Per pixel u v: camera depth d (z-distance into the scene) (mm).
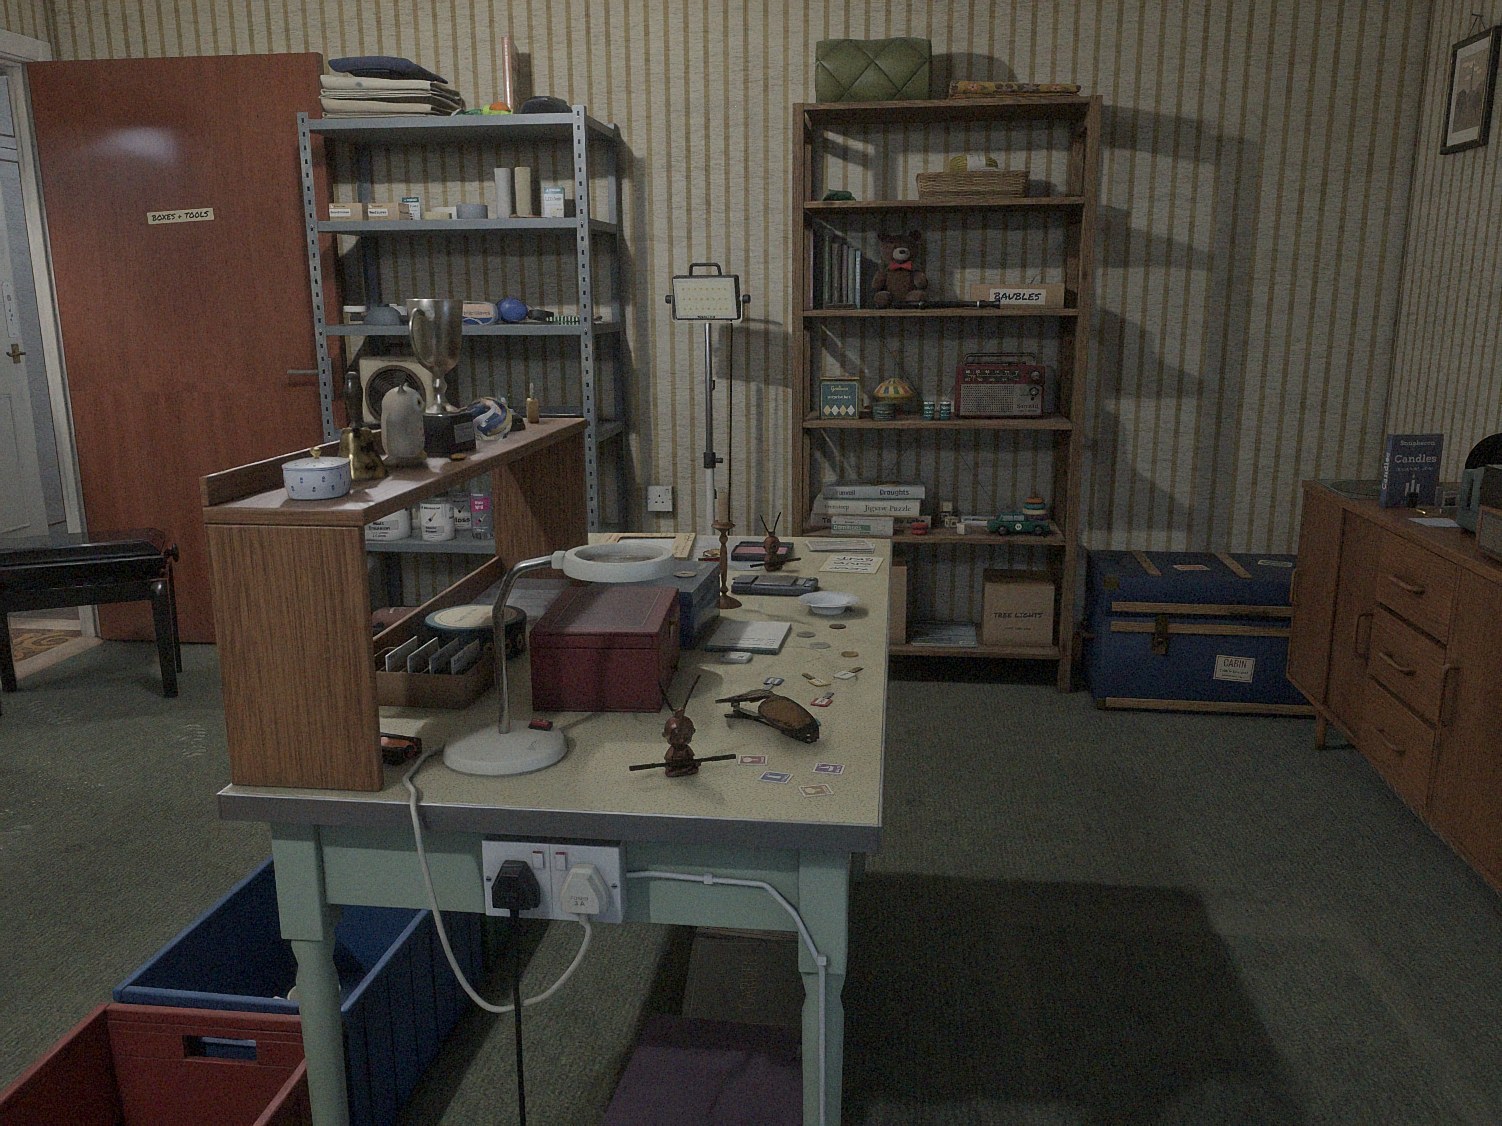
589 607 1578
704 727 1435
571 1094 1932
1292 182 3766
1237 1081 1953
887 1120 1866
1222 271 3850
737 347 4098
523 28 3957
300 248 4052
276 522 1200
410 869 1305
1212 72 3726
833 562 2290
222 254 4091
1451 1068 1982
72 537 3798
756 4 3850
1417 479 2882
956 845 2789
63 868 2706
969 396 3775
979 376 3759
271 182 4015
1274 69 3703
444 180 4099
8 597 3610
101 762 3319
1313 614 3230
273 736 1254
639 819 1200
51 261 4221
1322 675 3152
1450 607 2427
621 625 1492
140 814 2985
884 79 3560
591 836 1211
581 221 3634
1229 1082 1950
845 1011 2149
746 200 3988
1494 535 2294
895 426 3717
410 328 1533
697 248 4042
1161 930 2414
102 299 4181
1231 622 3559
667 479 4231
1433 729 2505
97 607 4449
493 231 3838
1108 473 4035
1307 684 3264
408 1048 1916
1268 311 3859
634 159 4004
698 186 3997
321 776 1257
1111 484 4041
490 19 3964
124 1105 1741
